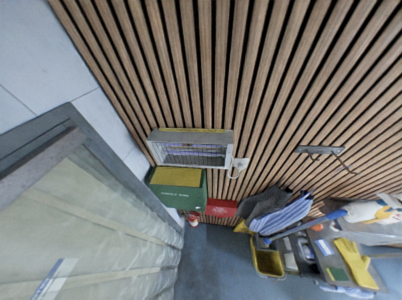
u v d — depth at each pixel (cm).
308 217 112.1
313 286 140.6
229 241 174.7
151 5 28.7
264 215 90.3
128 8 30.3
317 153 54.5
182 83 40.8
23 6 27.5
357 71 32.9
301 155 58.2
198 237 180.4
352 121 44.2
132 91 45.2
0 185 23.3
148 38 33.3
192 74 38.4
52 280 44.1
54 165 31.5
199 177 72.4
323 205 93.4
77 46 36.7
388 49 29.5
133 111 52.2
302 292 138.1
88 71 41.6
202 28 30.5
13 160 26.4
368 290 80.6
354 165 58.7
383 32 27.4
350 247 94.1
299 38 30.4
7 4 25.4
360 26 27.9
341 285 82.8
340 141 49.8
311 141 52.2
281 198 74.2
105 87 45.2
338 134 47.5
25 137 27.9
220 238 177.9
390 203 57.3
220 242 174.6
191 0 27.4
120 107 50.9
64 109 34.7
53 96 33.2
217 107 45.5
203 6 27.8
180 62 36.4
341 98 38.2
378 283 82.3
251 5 27.6
